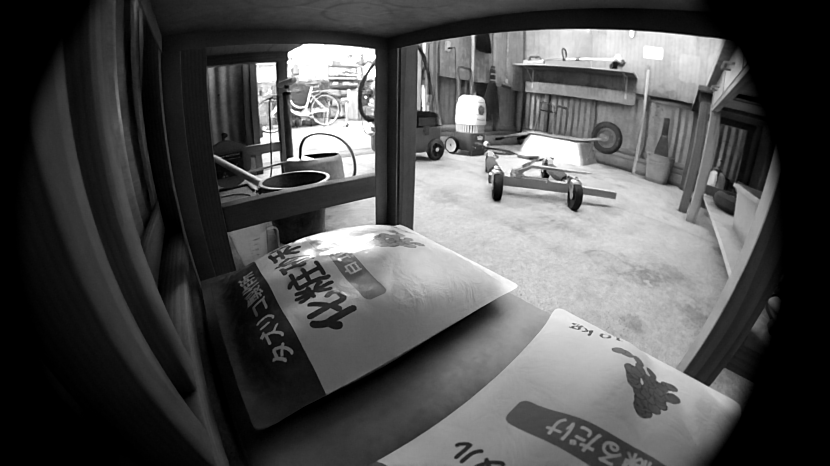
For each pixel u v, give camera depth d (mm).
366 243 418
